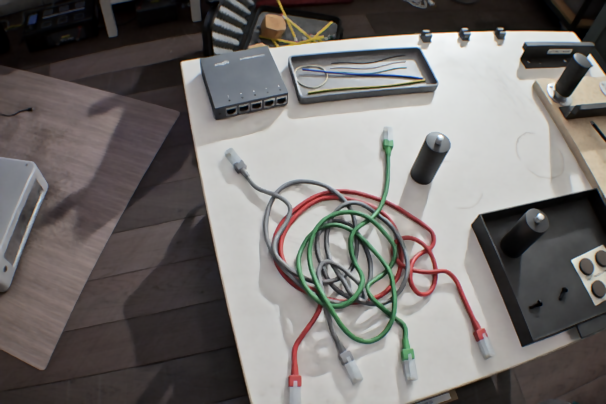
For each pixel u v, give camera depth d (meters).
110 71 1.557
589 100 0.715
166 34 1.660
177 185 1.381
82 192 1.336
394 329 0.526
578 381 1.237
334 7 1.815
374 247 0.569
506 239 0.570
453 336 0.530
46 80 1.516
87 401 1.086
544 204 0.607
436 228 0.589
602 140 0.677
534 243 0.594
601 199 0.610
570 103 0.701
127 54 1.600
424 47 0.738
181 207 1.351
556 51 0.757
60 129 1.427
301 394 0.485
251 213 0.571
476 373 0.513
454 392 0.934
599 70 0.784
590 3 1.723
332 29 1.563
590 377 1.245
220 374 1.160
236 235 0.557
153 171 1.394
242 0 1.384
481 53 0.750
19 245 1.210
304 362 0.501
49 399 1.073
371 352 0.513
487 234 0.563
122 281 1.236
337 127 0.643
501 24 1.906
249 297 0.526
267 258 0.548
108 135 1.433
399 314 0.535
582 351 1.279
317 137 0.632
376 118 0.657
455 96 0.695
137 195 1.353
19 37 1.610
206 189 0.580
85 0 1.587
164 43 1.638
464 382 0.507
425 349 0.520
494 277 0.566
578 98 0.713
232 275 0.535
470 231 0.593
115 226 1.302
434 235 0.576
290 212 0.565
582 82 0.734
